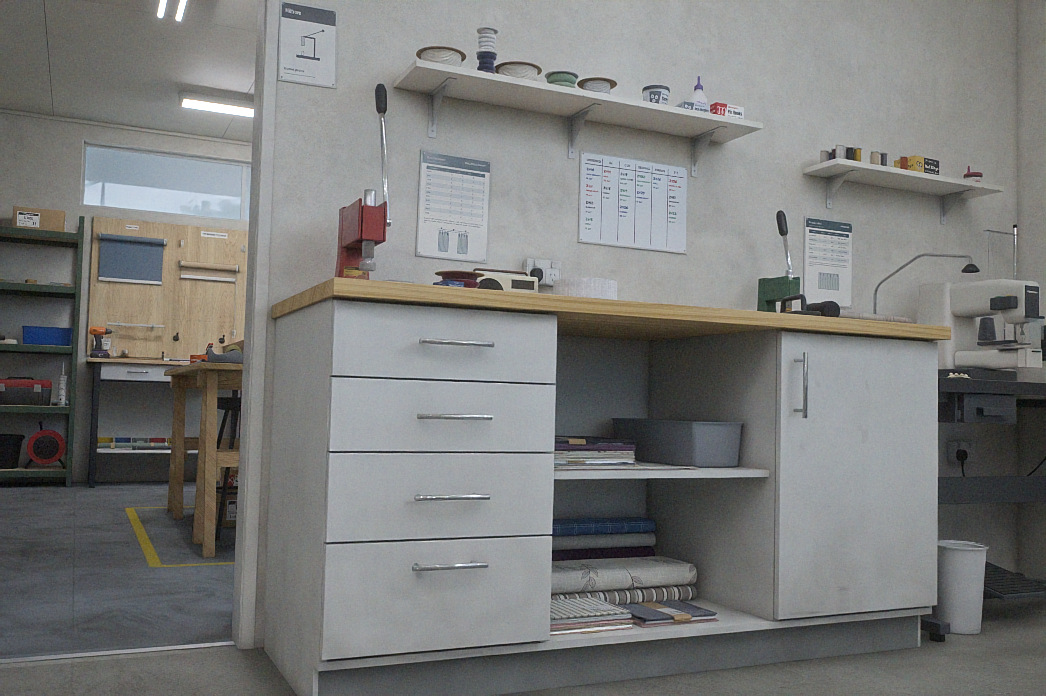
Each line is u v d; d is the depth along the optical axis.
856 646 2.593
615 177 3.005
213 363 3.888
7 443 6.560
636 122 2.983
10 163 6.944
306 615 2.055
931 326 2.626
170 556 3.880
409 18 2.740
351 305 1.978
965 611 2.850
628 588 2.590
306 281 2.587
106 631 2.626
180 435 5.168
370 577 1.973
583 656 2.241
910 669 2.448
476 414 2.086
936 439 2.666
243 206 7.713
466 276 2.252
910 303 3.525
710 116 2.928
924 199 3.575
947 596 2.871
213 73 6.054
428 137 2.751
